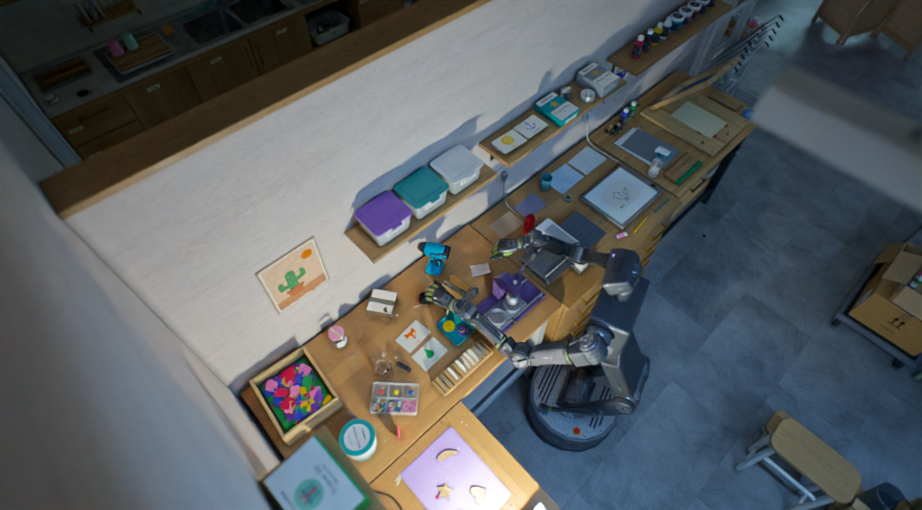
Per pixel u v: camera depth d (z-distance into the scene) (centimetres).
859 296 336.9
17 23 337.6
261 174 163.2
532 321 247.2
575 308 271.1
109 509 47.2
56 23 351.9
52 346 62.1
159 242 151.9
